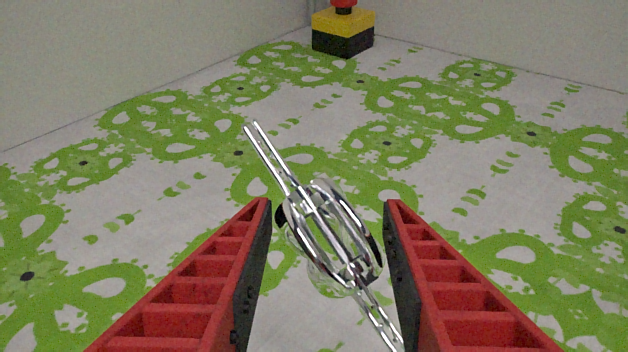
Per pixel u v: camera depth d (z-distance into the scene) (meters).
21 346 0.337
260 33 0.777
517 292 0.365
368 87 0.653
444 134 0.551
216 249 0.129
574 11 0.615
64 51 0.553
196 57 0.697
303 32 0.830
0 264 0.400
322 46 0.748
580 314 0.348
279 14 0.794
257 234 0.134
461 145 0.532
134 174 0.500
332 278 0.136
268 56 0.747
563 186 0.469
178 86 0.667
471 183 0.476
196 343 0.085
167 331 0.097
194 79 0.685
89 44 0.572
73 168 0.511
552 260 0.391
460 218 0.434
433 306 0.096
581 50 0.630
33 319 0.355
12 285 0.382
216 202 0.460
